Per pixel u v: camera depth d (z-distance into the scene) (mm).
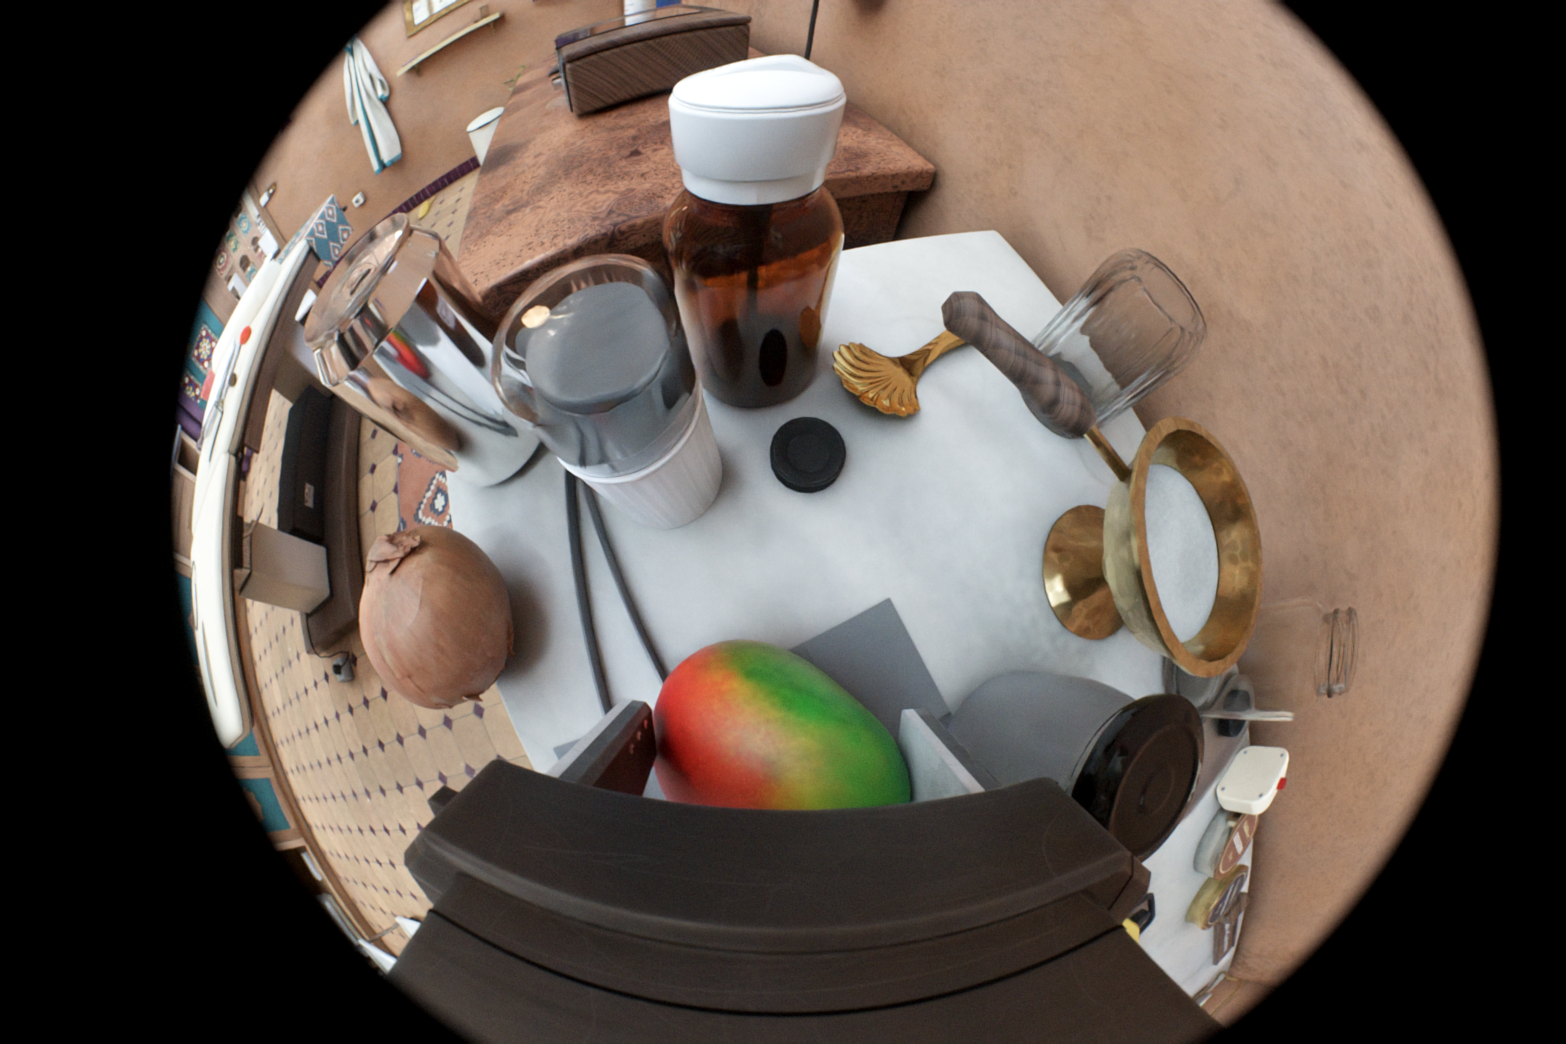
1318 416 114
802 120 70
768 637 163
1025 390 133
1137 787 73
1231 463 134
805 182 92
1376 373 66
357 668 603
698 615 161
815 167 87
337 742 455
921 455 197
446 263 78
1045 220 239
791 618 167
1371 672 75
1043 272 268
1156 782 74
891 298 225
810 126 73
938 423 204
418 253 64
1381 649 70
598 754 67
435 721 655
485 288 192
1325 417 109
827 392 200
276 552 335
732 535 173
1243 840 122
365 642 71
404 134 667
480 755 665
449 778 607
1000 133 221
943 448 201
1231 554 136
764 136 71
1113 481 214
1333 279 73
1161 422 129
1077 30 106
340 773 404
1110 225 195
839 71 307
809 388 199
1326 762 96
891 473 192
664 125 268
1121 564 124
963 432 205
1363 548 93
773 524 177
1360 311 63
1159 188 147
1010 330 127
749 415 190
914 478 193
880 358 209
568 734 135
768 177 83
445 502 838
